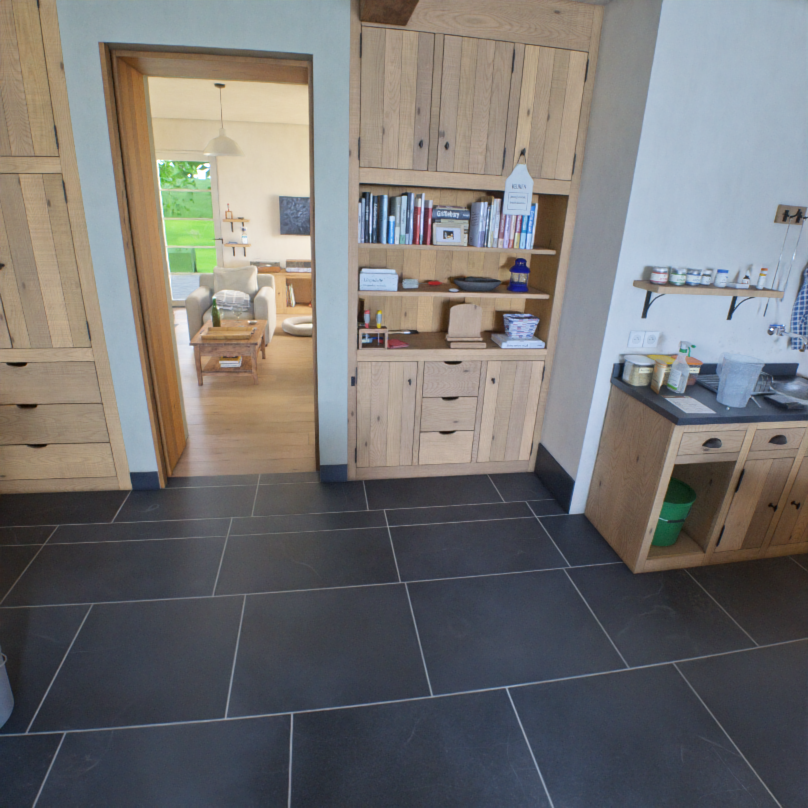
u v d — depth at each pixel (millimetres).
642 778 1514
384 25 2250
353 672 1851
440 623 2095
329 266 2627
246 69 2476
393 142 2450
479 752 1585
